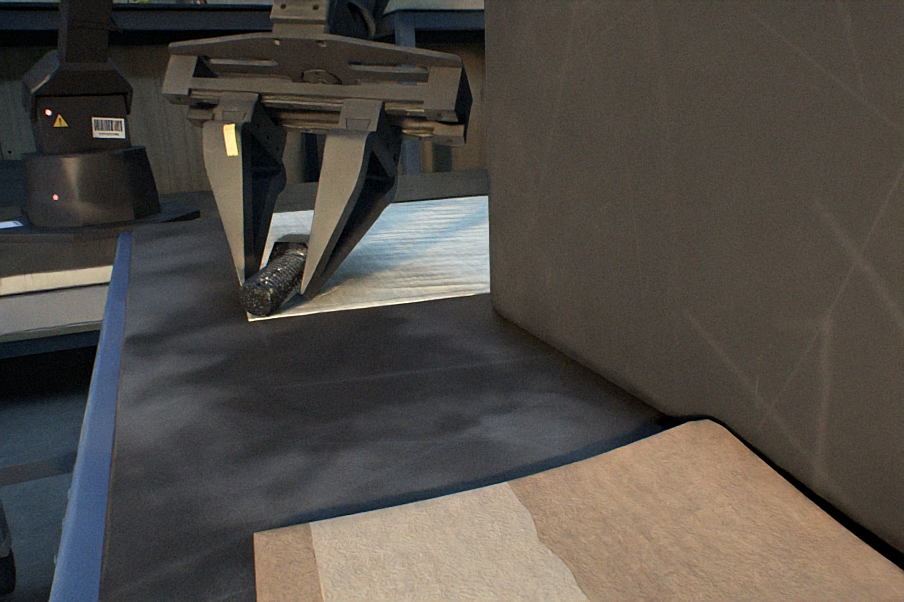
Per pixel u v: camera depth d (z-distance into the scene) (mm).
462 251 452
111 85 767
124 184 767
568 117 238
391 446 208
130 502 184
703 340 191
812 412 161
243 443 213
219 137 337
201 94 358
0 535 1049
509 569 147
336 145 325
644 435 210
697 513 158
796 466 168
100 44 730
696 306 192
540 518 163
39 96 740
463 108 345
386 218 579
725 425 188
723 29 170
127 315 345
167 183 2248
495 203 299
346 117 335
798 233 158
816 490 164
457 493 174
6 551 1055
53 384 1879
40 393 1823
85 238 719
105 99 783
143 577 155
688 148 187
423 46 2445
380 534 160
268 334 310
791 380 166
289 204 915
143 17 1602
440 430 217
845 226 147
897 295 138
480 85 2556
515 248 287
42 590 1084
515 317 298
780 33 155
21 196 1718
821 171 150
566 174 244
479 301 347
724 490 164
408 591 141
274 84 349
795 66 153
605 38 213
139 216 788
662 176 198
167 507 181
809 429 163
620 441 207
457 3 1766
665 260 202
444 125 355
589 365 250
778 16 155
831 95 146
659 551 149
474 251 450
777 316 167
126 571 157
